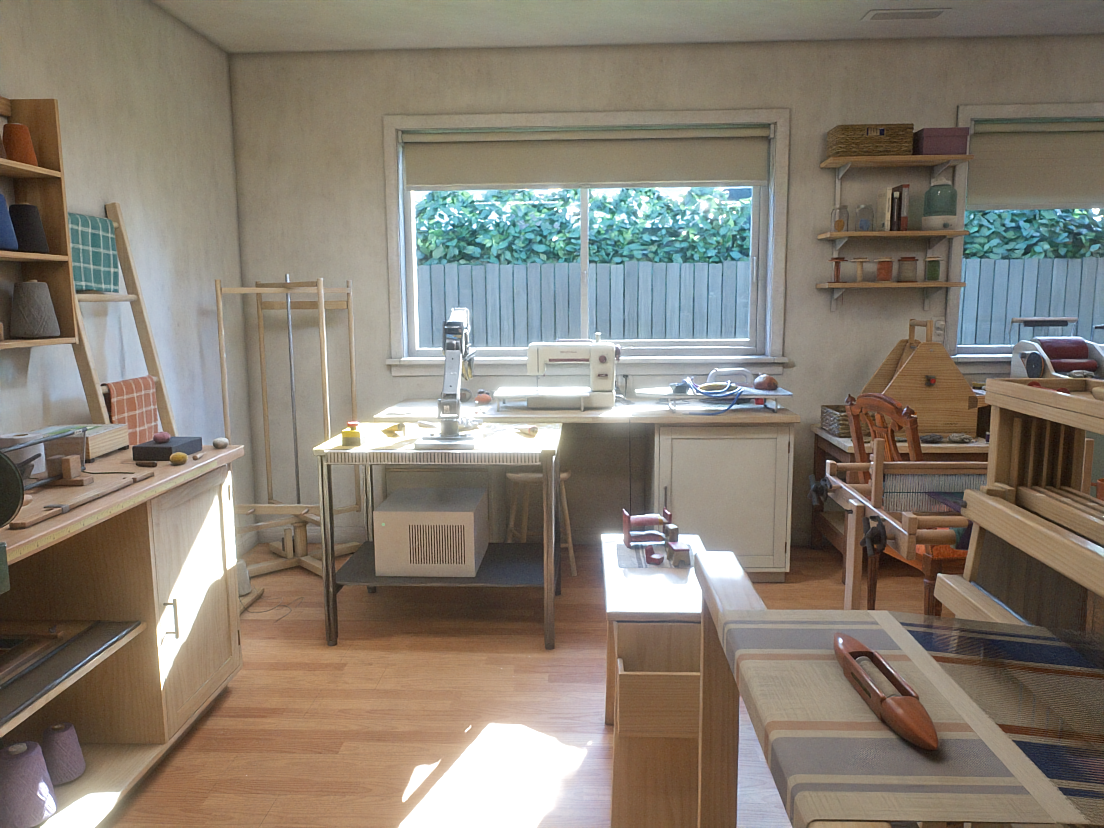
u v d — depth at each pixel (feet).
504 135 13.112
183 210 11.616
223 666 8.388
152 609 7.064
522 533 12.083
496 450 9.434
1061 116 12.654
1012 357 12.819
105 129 9.736
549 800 6.862
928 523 5.944
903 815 2.440
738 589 4.336
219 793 6.998
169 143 11.230
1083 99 12.632
